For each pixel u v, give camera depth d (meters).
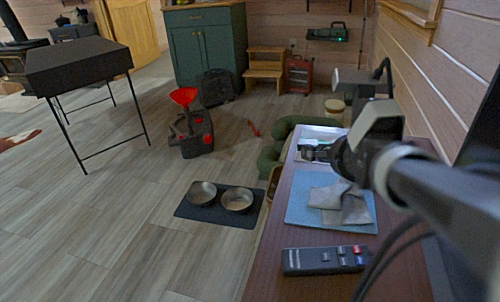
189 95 1.733
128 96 2.871
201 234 1.269
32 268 1.115
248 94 2.647
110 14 3.041
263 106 2.397
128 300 0.991
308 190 0.616
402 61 1.215
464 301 0.281
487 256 0.082
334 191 0.569
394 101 0.293
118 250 1.198
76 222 1.352
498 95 0.302
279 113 2.266
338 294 0.410
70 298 0.995
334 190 0.572
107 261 1.146
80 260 1.150
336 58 2.554
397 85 1.292
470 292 0.287
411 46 1.074
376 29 2.024
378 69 0.338
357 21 2.290
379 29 1.886
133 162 1.799
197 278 1.074
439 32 0.775
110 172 1.717
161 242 1.235
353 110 0.338
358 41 2.398
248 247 1.195
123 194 1.530
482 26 0.541
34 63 1.445
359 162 0.279
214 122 2.201
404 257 0.453
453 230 0.104
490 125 0.314
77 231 1.298
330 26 2.387
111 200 1.490
